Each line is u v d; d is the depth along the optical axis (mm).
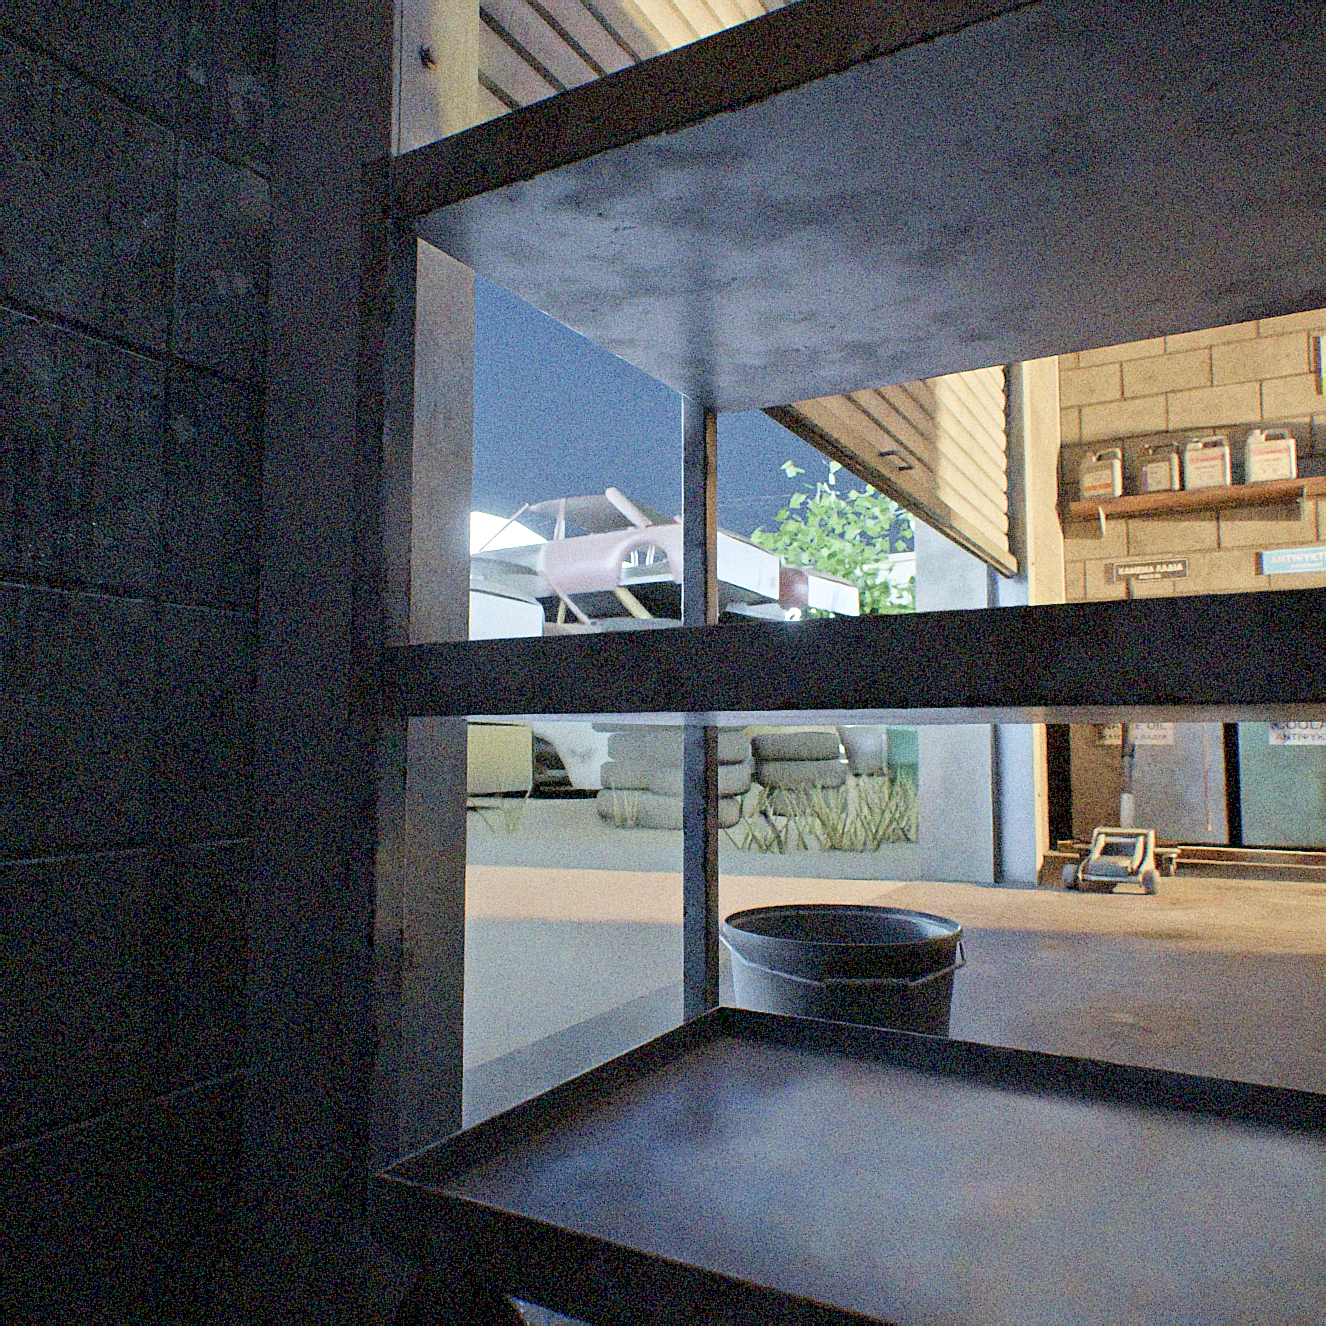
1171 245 751
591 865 4060
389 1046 689
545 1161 762
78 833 783
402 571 717
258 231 949
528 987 2052
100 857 797
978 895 3253
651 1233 650
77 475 792
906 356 968
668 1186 719
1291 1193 709
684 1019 1086
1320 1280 594
